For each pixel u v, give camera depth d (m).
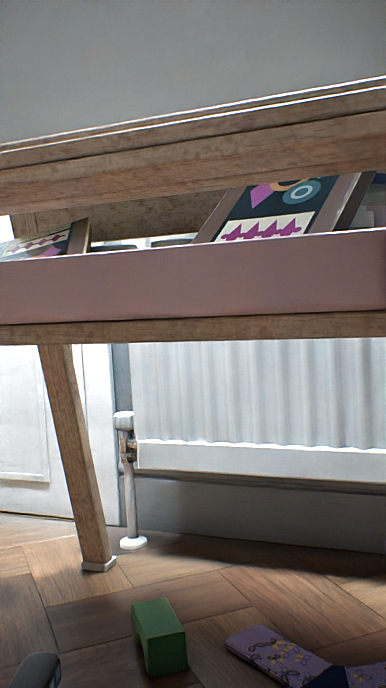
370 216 0.483
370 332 0.382
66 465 0.887
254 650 0.678
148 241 0.901
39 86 0.453
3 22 0.473
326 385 0.823
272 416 0.856
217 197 0.694
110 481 1.083
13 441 1.156
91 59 0.437
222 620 0.764
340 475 0.822
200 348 0.885
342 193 0.447
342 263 0.377
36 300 0.464
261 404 0.859
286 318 0.401
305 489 0.957
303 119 0.334
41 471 1.138
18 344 0.485
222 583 0.858
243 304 0.403
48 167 0.396
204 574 0.888
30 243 0.679
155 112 0.413
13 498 1.168
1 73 0.468
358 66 0.363
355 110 0.324
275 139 0.339
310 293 0.386
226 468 0.884
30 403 1.133
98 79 0.433
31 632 0.762
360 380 0.802
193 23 0.409
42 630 0.765
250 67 0.389
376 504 0.916
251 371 0.857
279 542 0.979
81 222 0.702
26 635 0.756
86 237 0.656
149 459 0.930
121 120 0.422
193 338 0.427
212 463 0.891
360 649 0.687
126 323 0.446
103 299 0.442
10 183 0.407
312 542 0.959
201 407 0.896
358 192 0.450
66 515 1.125
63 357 0.835
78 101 0.438
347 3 0.369
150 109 0.414
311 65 0.374
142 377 0.923
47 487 1.136
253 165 0.362
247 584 0.851
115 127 0.416
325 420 0.829
